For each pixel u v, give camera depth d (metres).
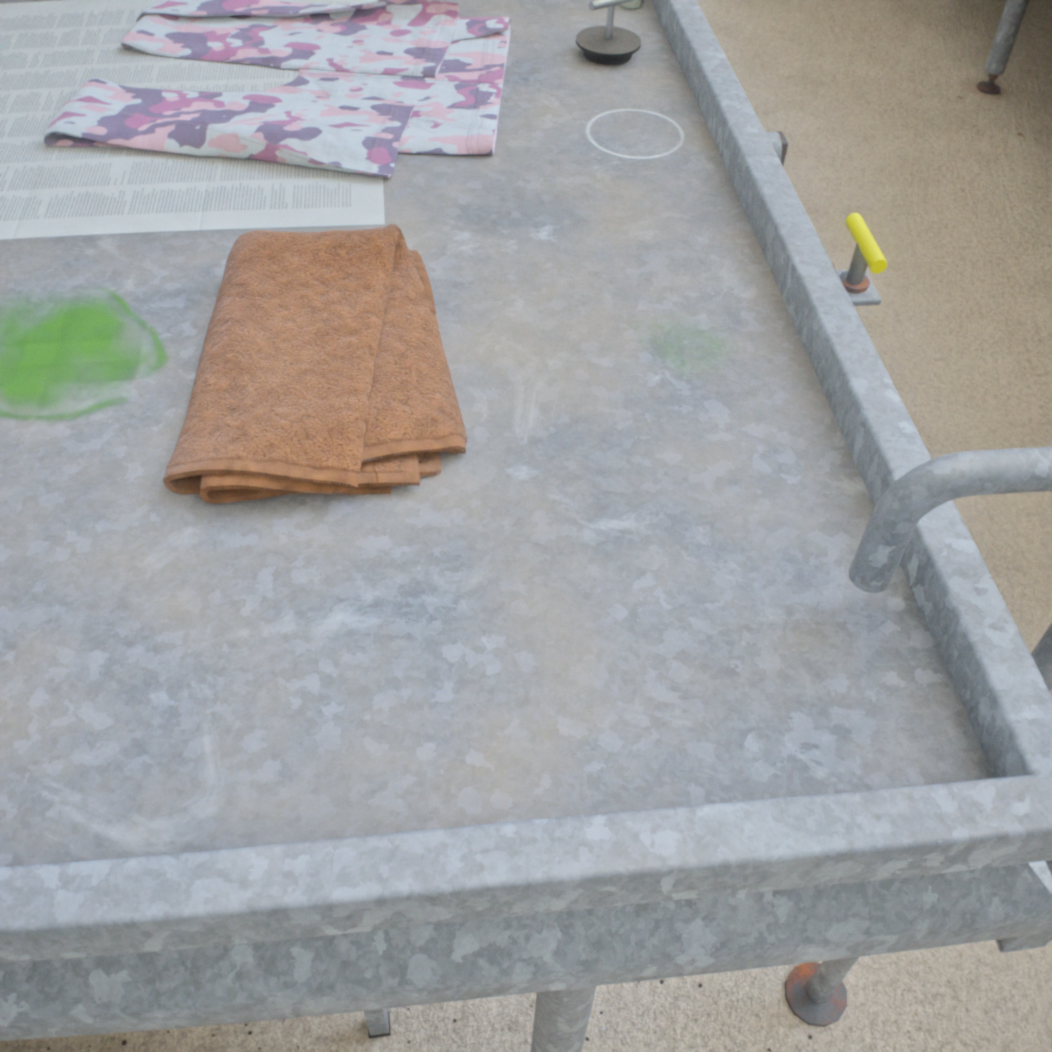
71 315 0.750
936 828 0.478
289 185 0.873
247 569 0.605
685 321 0.772
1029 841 0.484
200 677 0.556
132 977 0.493
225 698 0.548
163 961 0.494
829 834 0.474
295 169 0.890
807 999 1.144
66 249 0.805
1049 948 1.200
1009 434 1.773
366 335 0.696
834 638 0.587
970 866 0.498
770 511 0.649
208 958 0.496
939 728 0.551
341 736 0.535
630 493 0.655
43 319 0.746
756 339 0.761
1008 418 1.800
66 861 0.487
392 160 0.893
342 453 0.630
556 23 1.099
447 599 0.595
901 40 2.793
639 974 0.535
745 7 2.888
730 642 0.582
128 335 0.739
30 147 0.903
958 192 2.283
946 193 2.278
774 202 0.821
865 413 0.663
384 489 0.644
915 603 0.605
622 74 1.027
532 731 0.541
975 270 2.089
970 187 2.300
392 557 0.614
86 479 0.647
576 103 0.984
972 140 2.442
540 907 0.475
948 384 1.854
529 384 0.720
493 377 0.724
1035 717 0.518
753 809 0.481
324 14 1.074
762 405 0.714
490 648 0.574
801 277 0.758
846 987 1.166
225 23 1.059
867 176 2.311
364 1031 1.119
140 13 1.053
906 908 0.531
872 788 0.527
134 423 0.681
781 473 0.671
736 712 0.553
